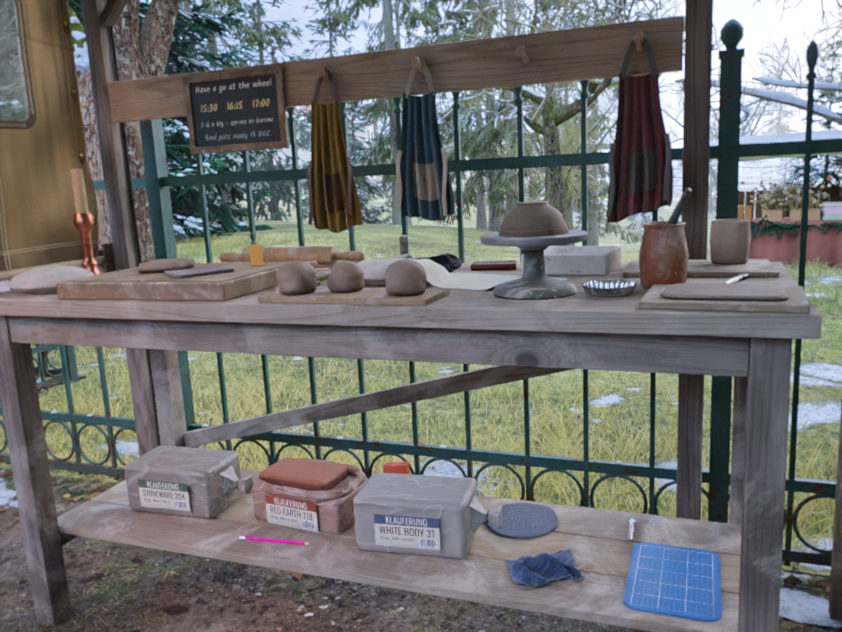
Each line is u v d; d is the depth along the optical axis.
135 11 5.188
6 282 2.668
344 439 2.380
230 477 1.916
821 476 2.411
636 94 1.678
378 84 1.937
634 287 1.331
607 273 1.600
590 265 1.605
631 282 1.370
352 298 1.383
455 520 1.604
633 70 1.711
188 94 2.132
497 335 1.312
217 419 3.367
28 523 1.840
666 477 2.032
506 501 1.911
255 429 2.229
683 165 1.713
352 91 1.967
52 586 1.875
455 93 2.030
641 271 1.409
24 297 1.699
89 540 2.347
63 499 2.672
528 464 2.170
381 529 1.645
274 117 2.055
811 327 1.092
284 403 3.694
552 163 1.976
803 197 1.783
